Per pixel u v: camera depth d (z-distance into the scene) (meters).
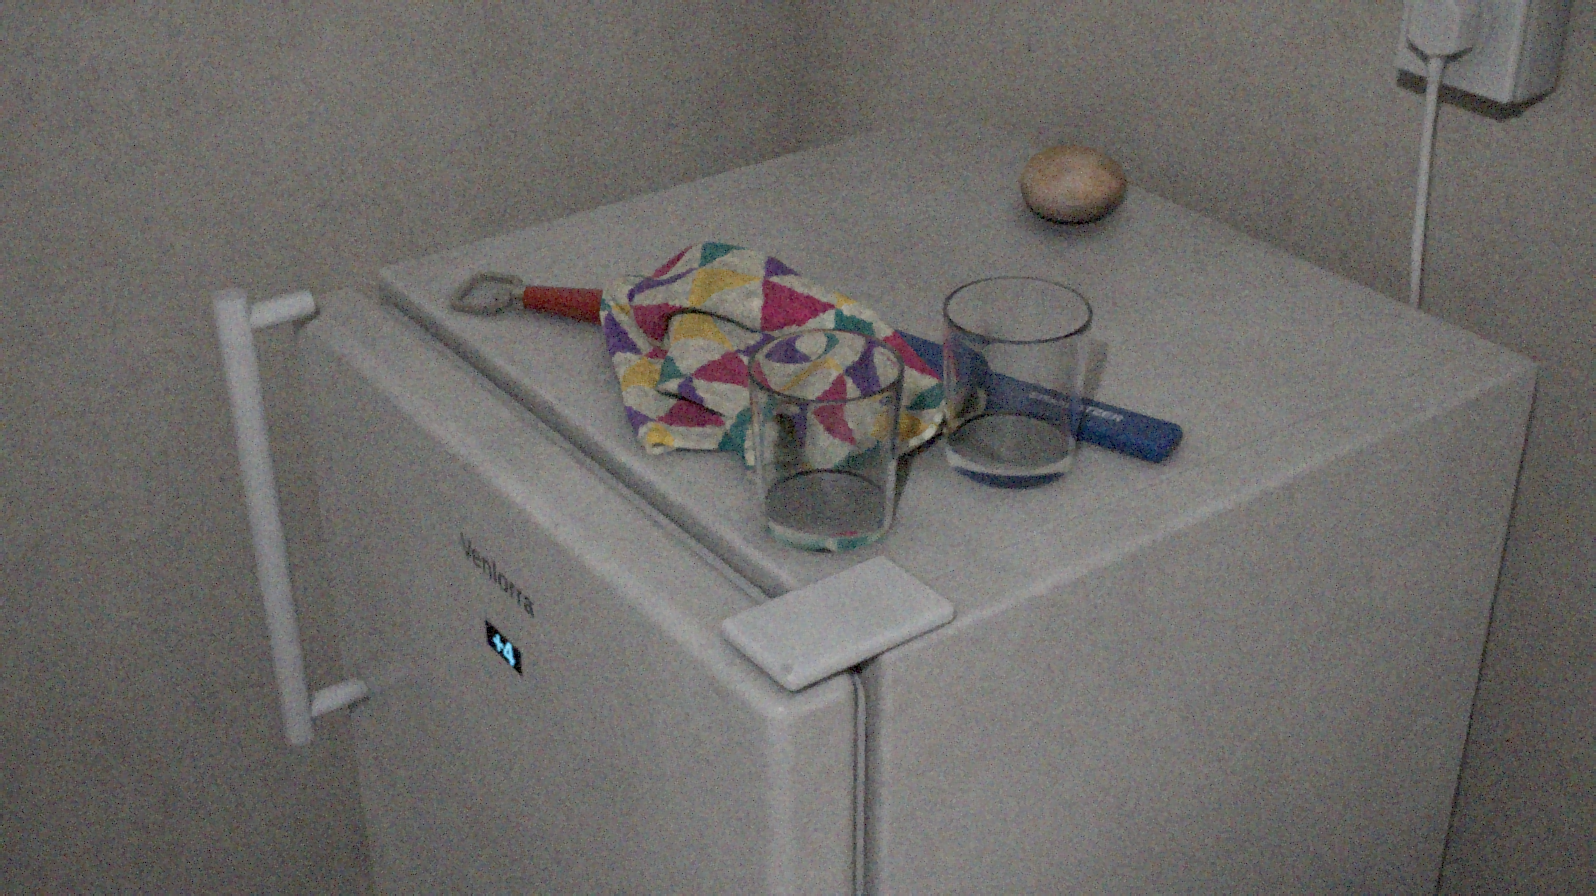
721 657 0.973
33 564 1.633
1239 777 1.203
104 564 1.672
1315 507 1.135
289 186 1.634
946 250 1.366
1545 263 1.280
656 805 1.075
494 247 1.375
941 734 1.014
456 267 1.348
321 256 1.677
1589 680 1.350
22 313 1.544
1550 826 1.417
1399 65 1.261
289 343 1.692
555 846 1.215
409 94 1.665
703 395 1.133
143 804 1.791
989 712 1.030
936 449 1.133
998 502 1.083
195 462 1.684
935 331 1.260
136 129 1.539
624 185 1.832
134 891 1.823
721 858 1.029
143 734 1.761
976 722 1.027
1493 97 1.212
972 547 1.045
